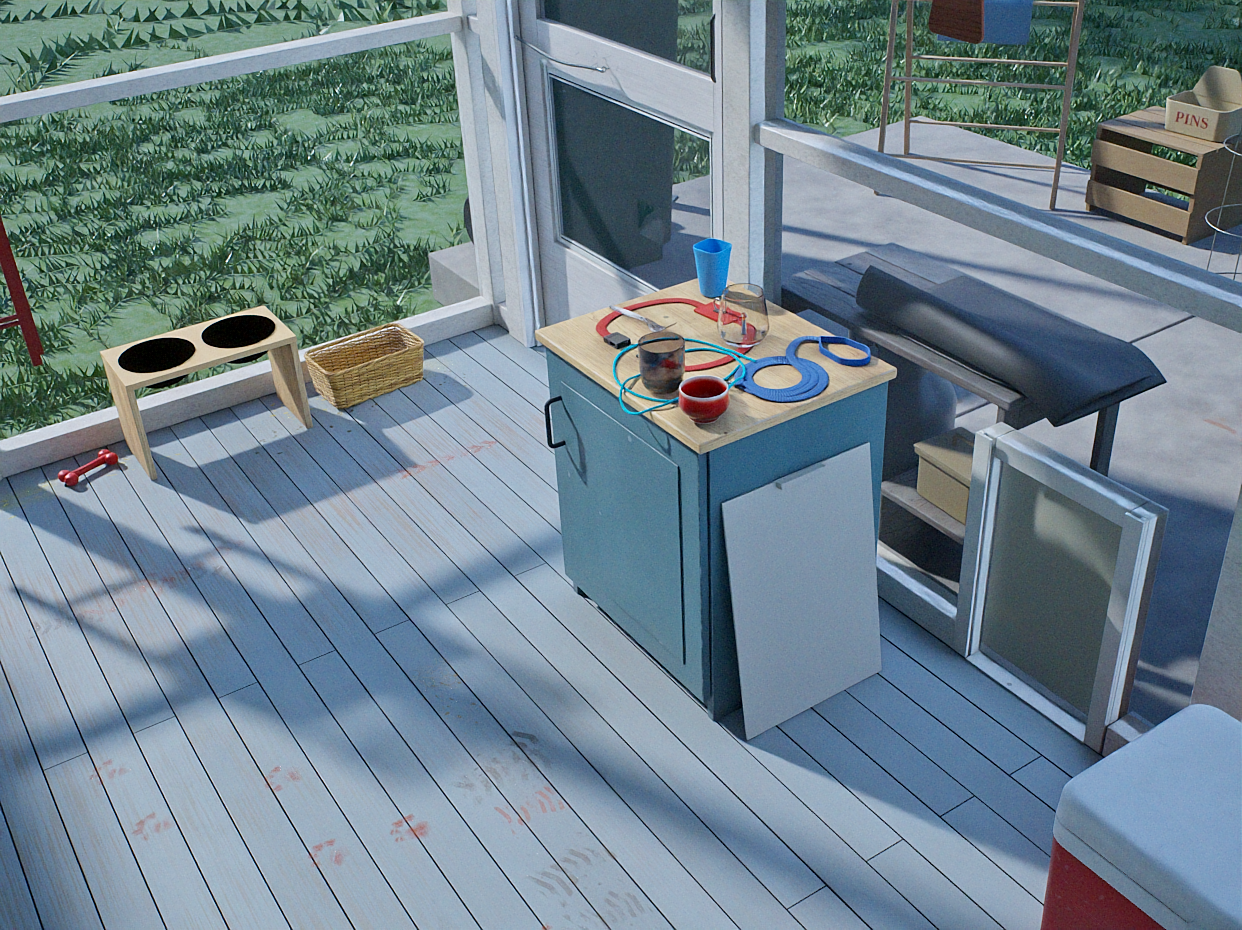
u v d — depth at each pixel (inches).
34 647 108.51
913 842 86.64
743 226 107.32
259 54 127.92
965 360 98.32
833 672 98.12
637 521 94.91
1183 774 70.51
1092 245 79.48
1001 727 95.25
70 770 96.14
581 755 94.93
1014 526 94.18
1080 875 70.65
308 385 145.34
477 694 100.98
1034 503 91.72
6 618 112.03
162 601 112.98
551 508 122.24
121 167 226.85
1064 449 126.57
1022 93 243.95
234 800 92.85
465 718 98.80
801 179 192.34
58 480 130.82
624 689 100.69
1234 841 66.52
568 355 95.03
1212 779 70.11
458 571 114.63
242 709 100.82
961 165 194.06
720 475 86.44
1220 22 274.63
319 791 93.14
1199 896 63.92
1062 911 73.06
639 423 90.07
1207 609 105.32
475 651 105.32
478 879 85.80
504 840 88.49
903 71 254.98
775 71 101.49
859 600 97.34
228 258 192.71
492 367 146.81
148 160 232.07
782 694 95.86
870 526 95.66
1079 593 90.86
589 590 106.53
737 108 102.92
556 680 101.94
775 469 89.15
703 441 83.71
